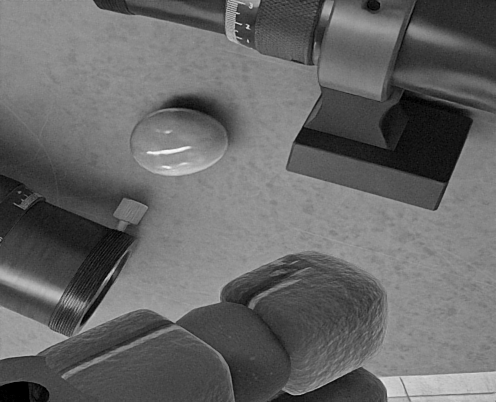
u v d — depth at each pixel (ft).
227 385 0.400
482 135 0.977
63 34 1.059
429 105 0.975
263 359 0.411
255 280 0.431
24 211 1.121
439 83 0.787
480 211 1.039
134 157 1.062
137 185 1.170
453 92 0.793
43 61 1.092
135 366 0.393
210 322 0.416
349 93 0.883
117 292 1.300
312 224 1.126
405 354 1.211
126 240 1.136
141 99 1.086
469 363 1.186
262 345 0.412
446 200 1.044
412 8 0.741
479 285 1.104
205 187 1.140
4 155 1.204
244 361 0.409
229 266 1.209
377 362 1.235
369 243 1.117
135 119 1.107
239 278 0.436
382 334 0.440
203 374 0.393
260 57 1.002
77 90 1.104
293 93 1.019
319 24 0.778
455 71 0.768
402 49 0.769
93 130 1.136
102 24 1.035
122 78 1.074
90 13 1.030
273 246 1.166
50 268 1.109
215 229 1.177
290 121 1.043
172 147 1.028
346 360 0.433
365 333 0.430
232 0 0.792
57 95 1.118
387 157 0.916
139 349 0.400
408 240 1.096
